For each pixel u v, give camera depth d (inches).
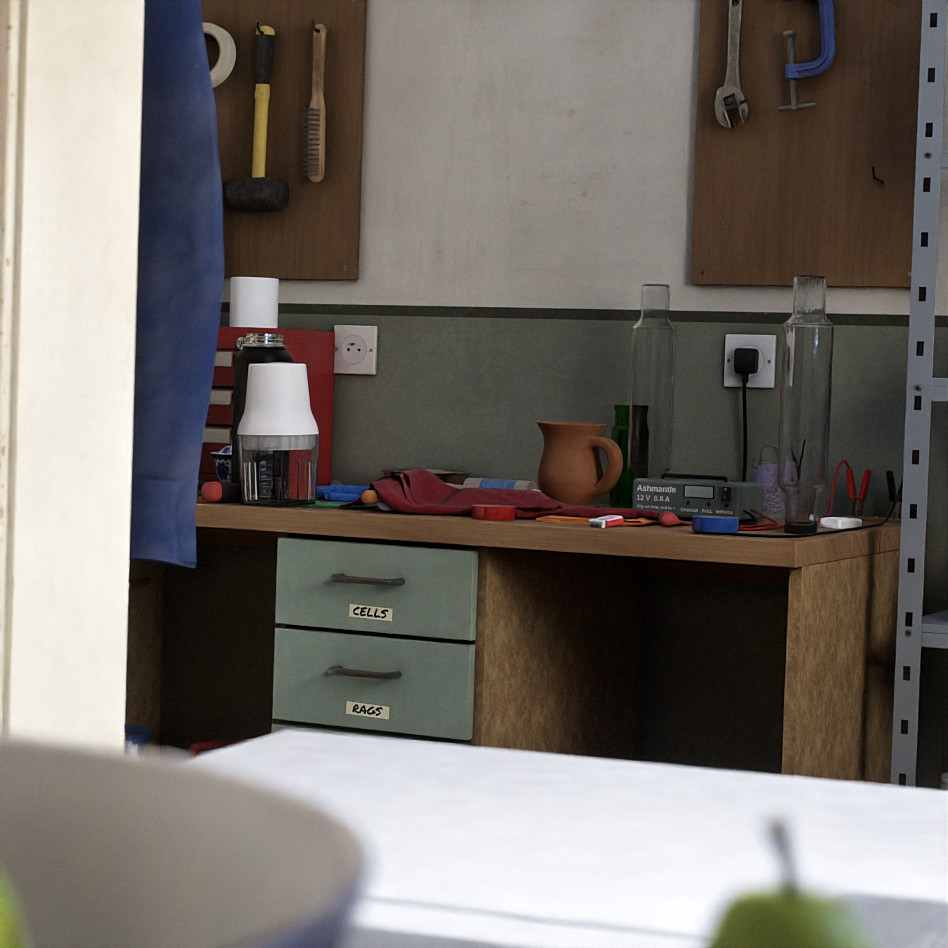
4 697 67.05
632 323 150.13
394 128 157.58
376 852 43.31
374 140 158.29
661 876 42.04
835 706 127.25
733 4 145.05
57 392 68.23
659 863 43.16
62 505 68.71
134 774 20.08
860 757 131.81
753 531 127.53
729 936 14.51
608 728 145.53
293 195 160.50
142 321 75.54
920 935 36.46
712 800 49.86
